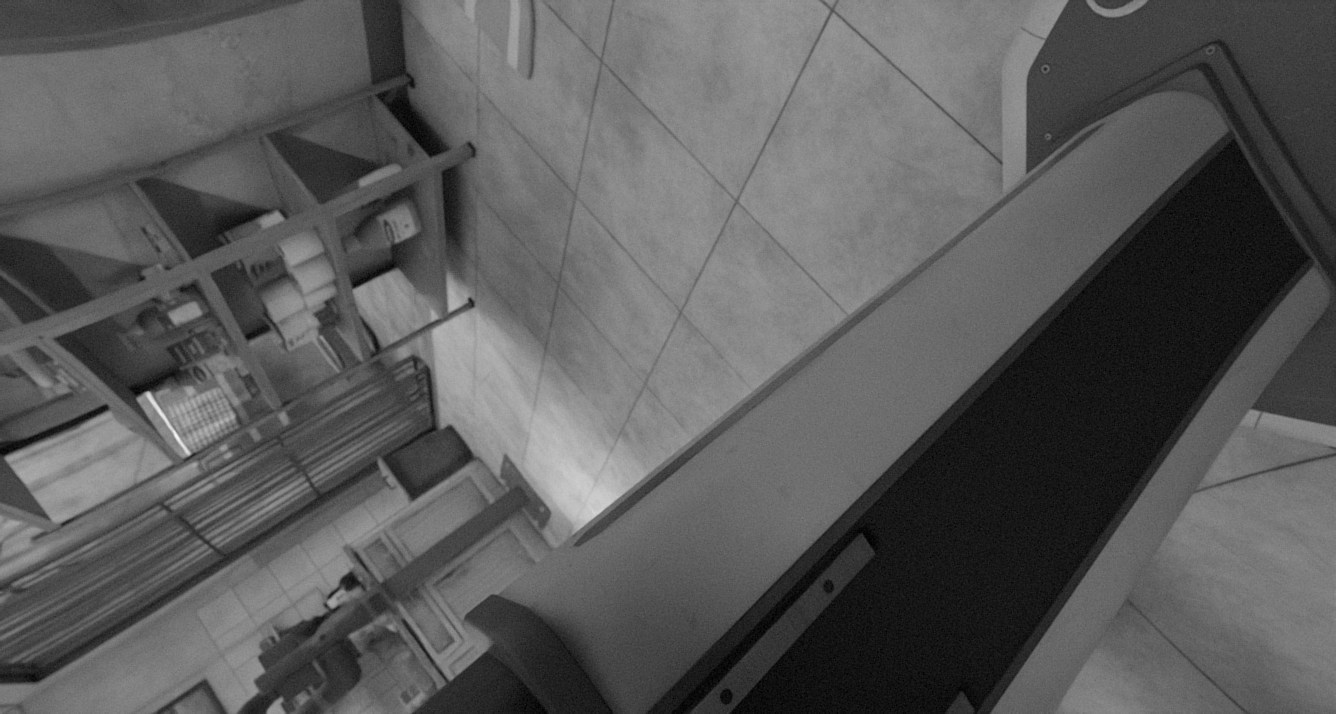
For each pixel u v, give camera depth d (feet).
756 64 3.686
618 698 0.796
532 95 5.428
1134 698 4.070
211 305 6.110
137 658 12.283
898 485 1.031
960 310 1.179
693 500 0.933
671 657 0.832
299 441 11.509
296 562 13.489
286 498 13.984
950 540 1.053
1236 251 1.578
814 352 1.240
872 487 1.005
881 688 0.950
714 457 0.999
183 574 12.626
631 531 0.916
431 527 12.566
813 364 1.158
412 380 13.395
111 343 6.976
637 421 7.172
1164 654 3.743
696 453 1.062
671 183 4.722
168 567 12.970
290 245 6.328
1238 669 3.481
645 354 6.276
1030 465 1.160
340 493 13.885
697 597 0.861
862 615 0.959
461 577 12.313
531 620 0.811
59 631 12.256
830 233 3.912
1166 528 1.304
